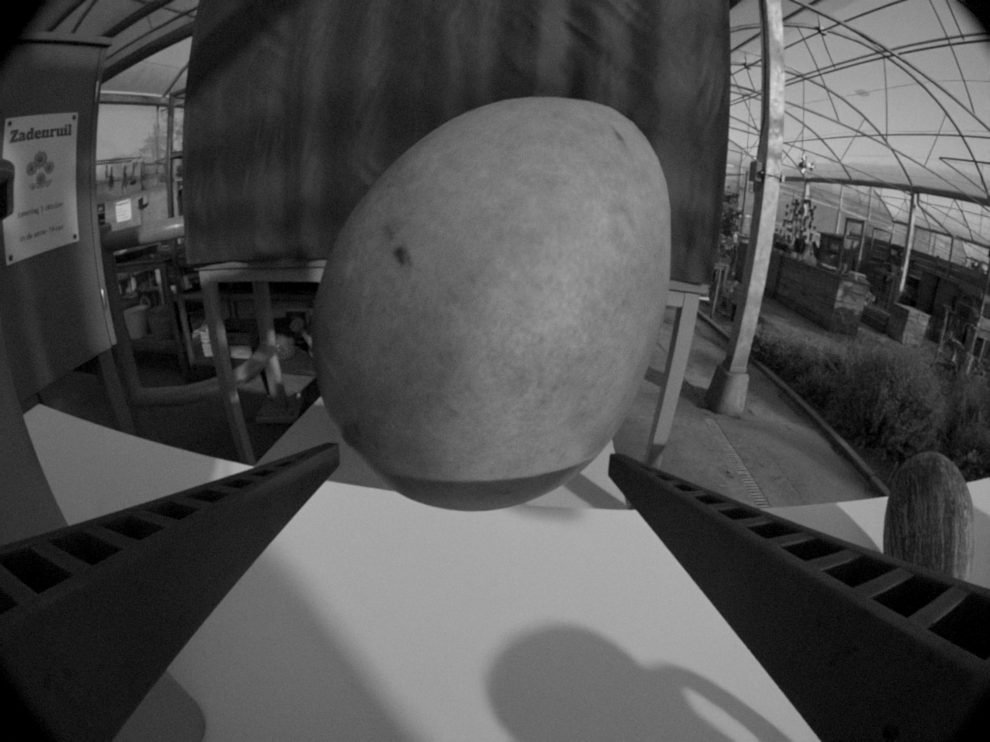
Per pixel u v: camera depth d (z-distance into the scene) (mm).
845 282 3901
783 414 2203
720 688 174
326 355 92
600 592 252
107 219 2286
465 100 704
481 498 102
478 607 239
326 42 661
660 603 240
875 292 7021
